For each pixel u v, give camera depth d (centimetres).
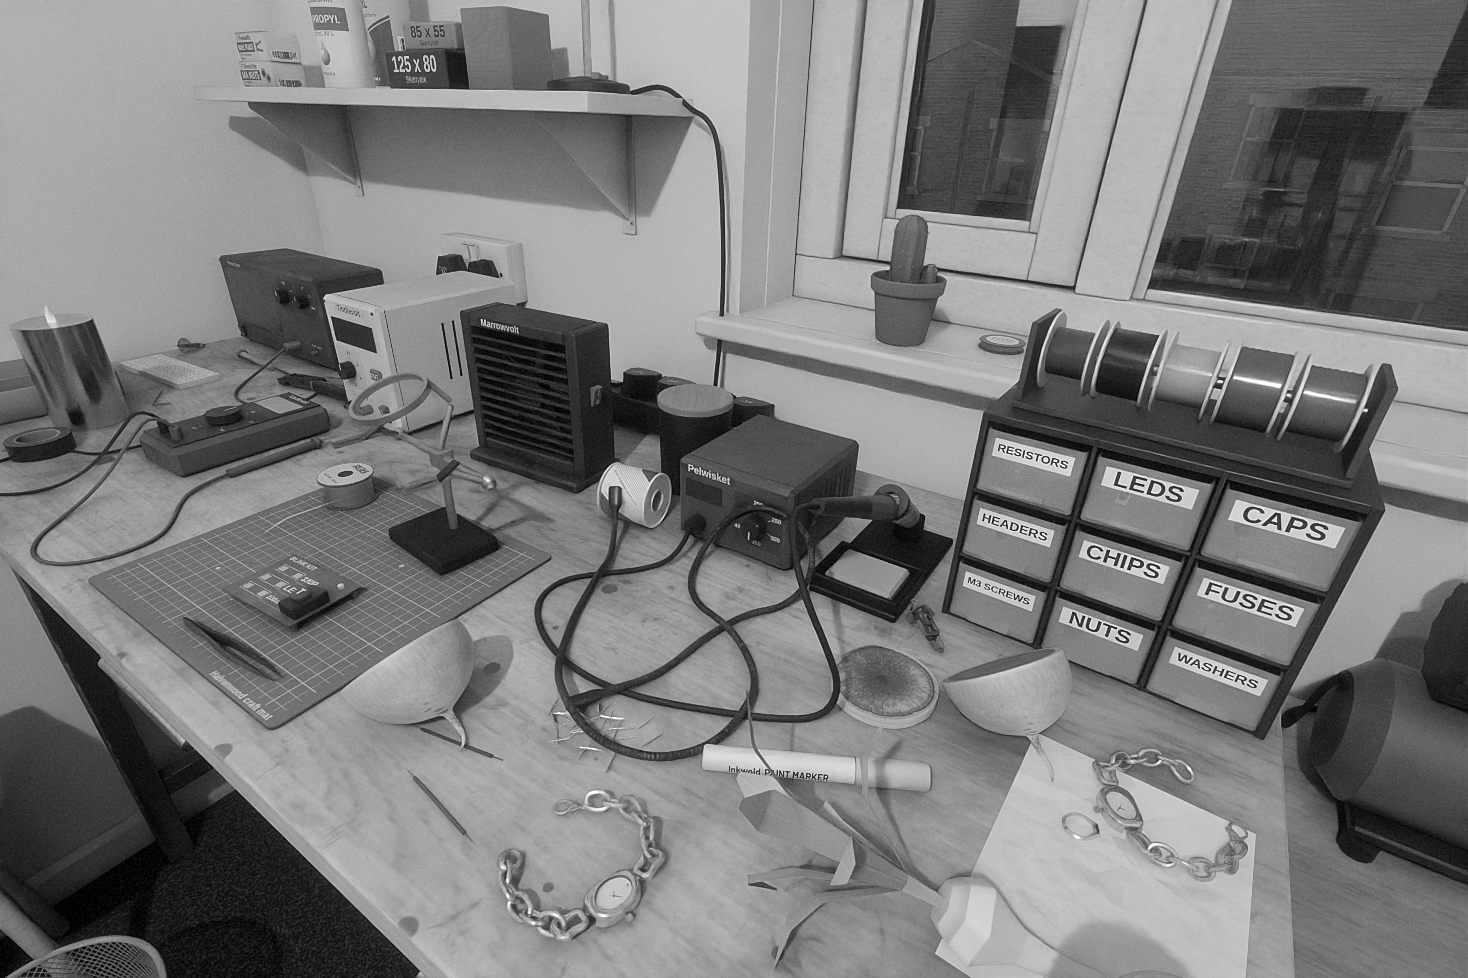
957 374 69.5
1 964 113.6
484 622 55.6
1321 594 42.4
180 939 118.1
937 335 80.1
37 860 119.5
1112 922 36.0
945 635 56.1
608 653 52.9
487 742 45.0
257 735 44.9
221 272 118.2
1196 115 66.6
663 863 38.1
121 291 107.8
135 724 126.5
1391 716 48.1
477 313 74.0
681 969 33.4
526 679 50.2
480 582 59.8
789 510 59.5
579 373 70.2
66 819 121.5
